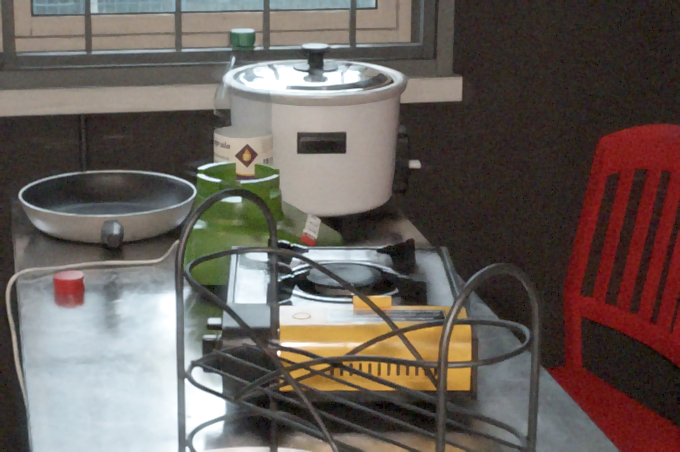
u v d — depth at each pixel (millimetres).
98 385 1862
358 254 2068
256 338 1066
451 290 1928
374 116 2423
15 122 2743
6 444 2893
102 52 2706
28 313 2094
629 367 3106
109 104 2738
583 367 3085
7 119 2739
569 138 2955
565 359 3073
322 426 1036
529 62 2900
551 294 3031
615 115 2961
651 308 2799
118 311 2105
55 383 1867
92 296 2161
